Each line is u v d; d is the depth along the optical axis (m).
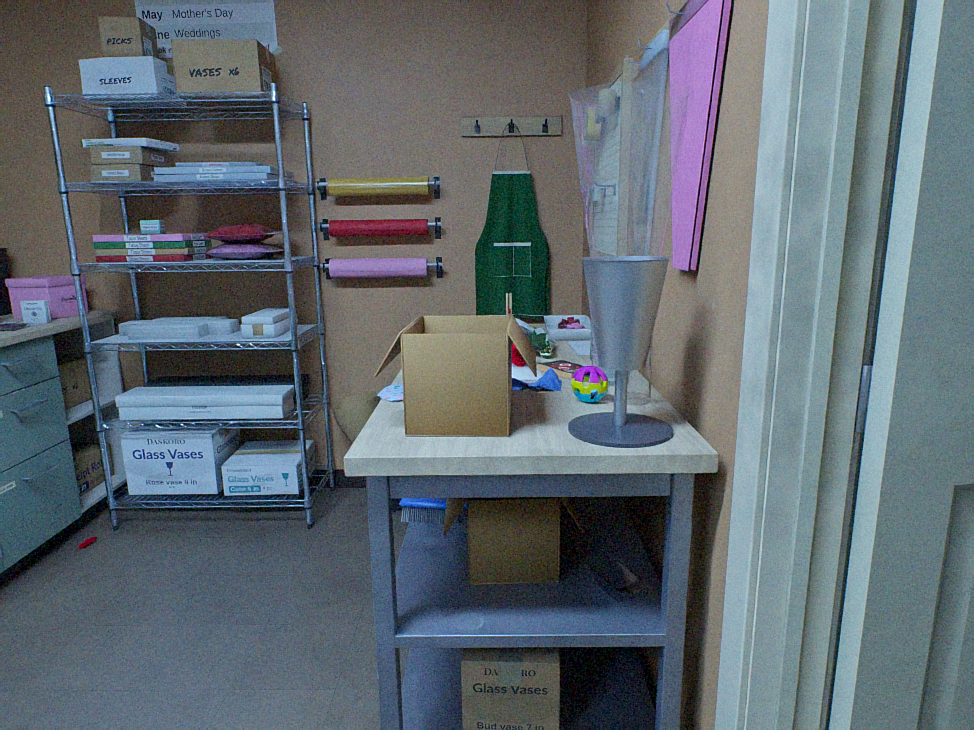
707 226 1.220
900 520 0.918
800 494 0.953
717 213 1.165
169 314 3.033
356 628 2.094
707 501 1.238
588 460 1.114
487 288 2.958
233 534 2.746
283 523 2.842
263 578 2.399
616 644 1.229
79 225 2.946
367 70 2.791
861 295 0.898
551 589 1.378
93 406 2.676
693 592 1.333
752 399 0.975
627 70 1.847
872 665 0.968
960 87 0.791
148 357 3.080
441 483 1.168
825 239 0.871
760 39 0.969
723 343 1.141
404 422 1.212
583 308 2.949
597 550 1.540
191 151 2.871
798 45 0.833
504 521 1.368
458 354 1.176
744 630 1.022
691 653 1.352
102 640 2.050
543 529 1.375
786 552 0.985
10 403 2.340
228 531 2.774
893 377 0.870
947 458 0.904
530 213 2.876
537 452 1.125
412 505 1.681
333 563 2.499
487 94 2.809
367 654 1.966
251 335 2.656
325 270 2.909
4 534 2.305
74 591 2.330
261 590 2.320
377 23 2.749
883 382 0.889
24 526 2.402
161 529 2.801
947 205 0.822
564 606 1.317
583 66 2.781
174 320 2.841
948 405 0.886
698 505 1.294
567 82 2.795
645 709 1.462
